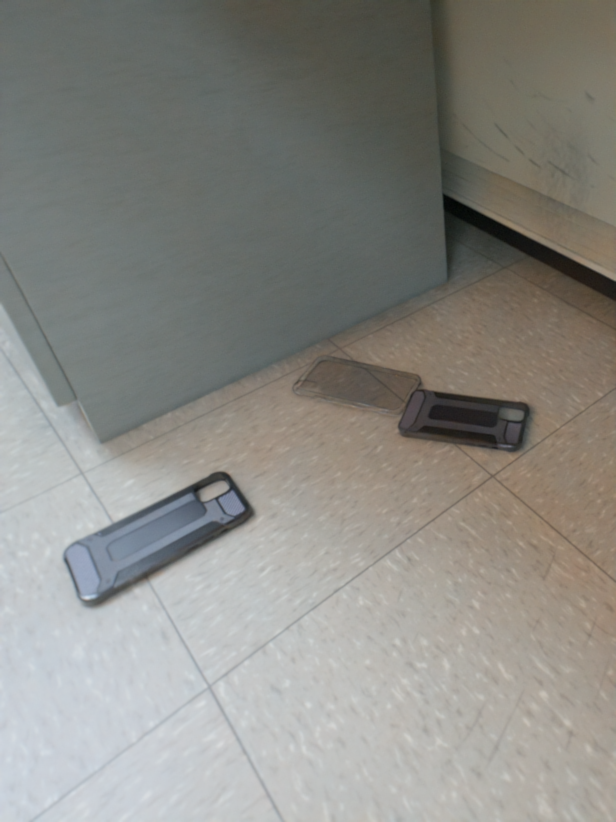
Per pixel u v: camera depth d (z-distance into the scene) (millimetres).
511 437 772
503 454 765
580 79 748
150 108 666
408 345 924
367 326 959
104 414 768
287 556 663
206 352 818
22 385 862
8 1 569
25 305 671
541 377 871
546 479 737
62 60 607
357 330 951
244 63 706
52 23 592
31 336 686
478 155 930
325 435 789
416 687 566
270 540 677
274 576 646
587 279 1034
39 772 529
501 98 851
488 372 879
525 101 822
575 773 520
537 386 857
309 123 781
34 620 620
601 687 567
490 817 499
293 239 831
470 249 1134
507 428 783
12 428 804
